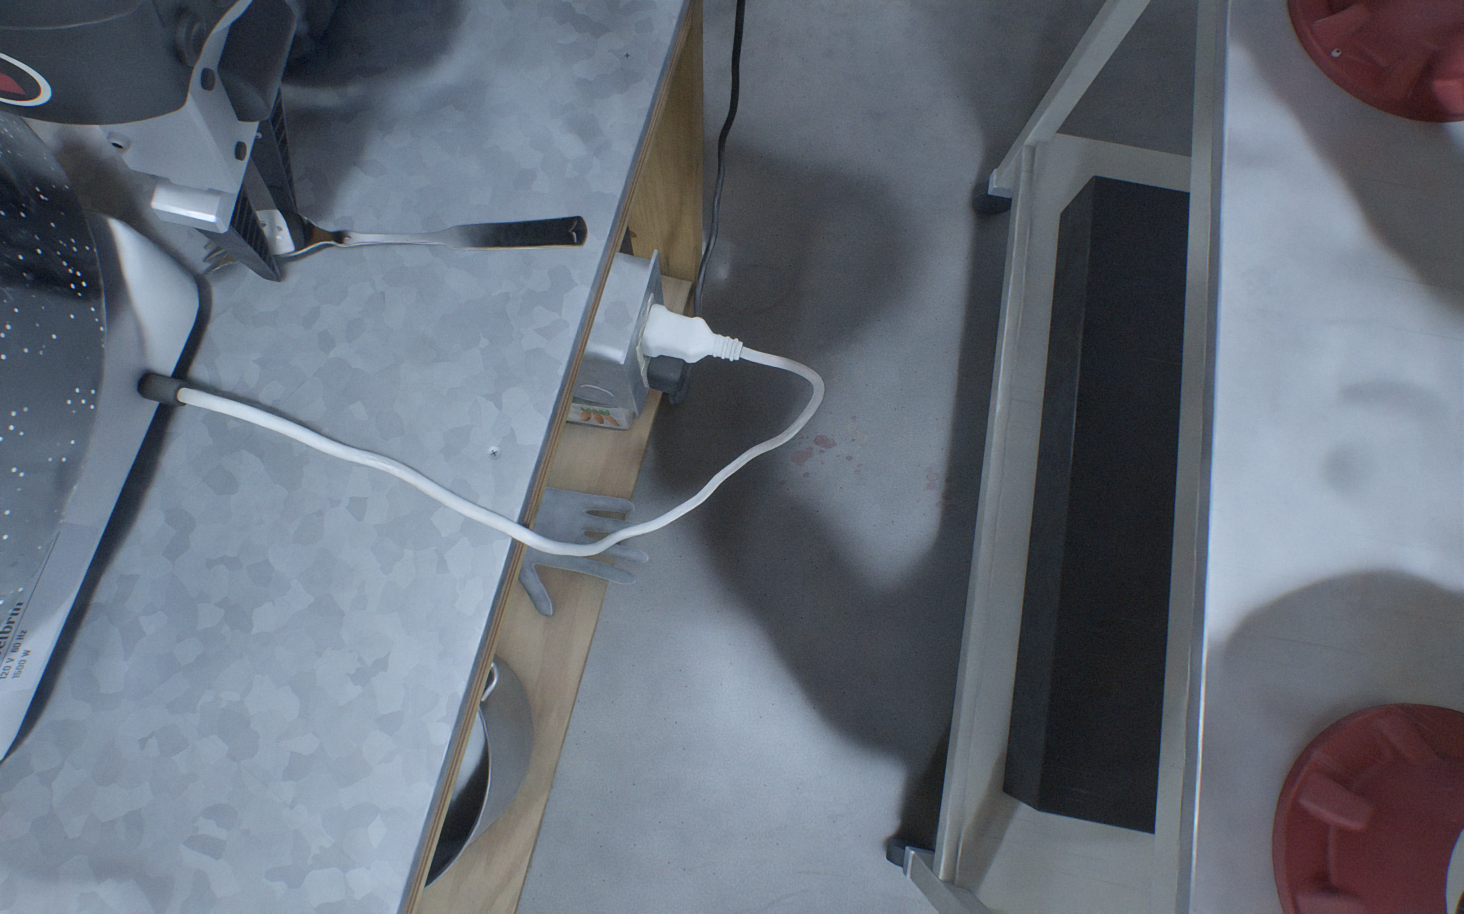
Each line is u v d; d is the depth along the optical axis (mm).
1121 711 839
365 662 337
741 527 1212
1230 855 479
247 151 255
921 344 1284
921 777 1122
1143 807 815
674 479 1231
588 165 396
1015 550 983
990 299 1303
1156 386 929
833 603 1183
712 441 1245
